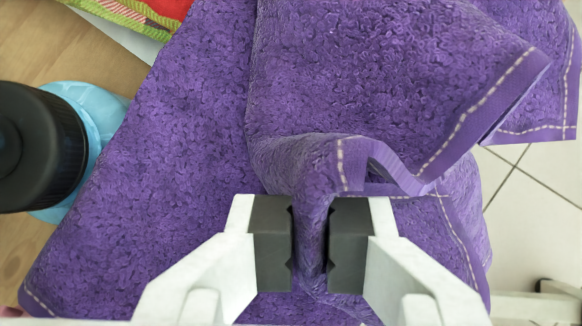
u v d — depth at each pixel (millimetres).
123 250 133
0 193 116
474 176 165
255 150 124
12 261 188
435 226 139
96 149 138
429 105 112
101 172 130
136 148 133
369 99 121
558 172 749
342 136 96
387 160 96
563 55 164
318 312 167
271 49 128
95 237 129
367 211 101
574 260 745
